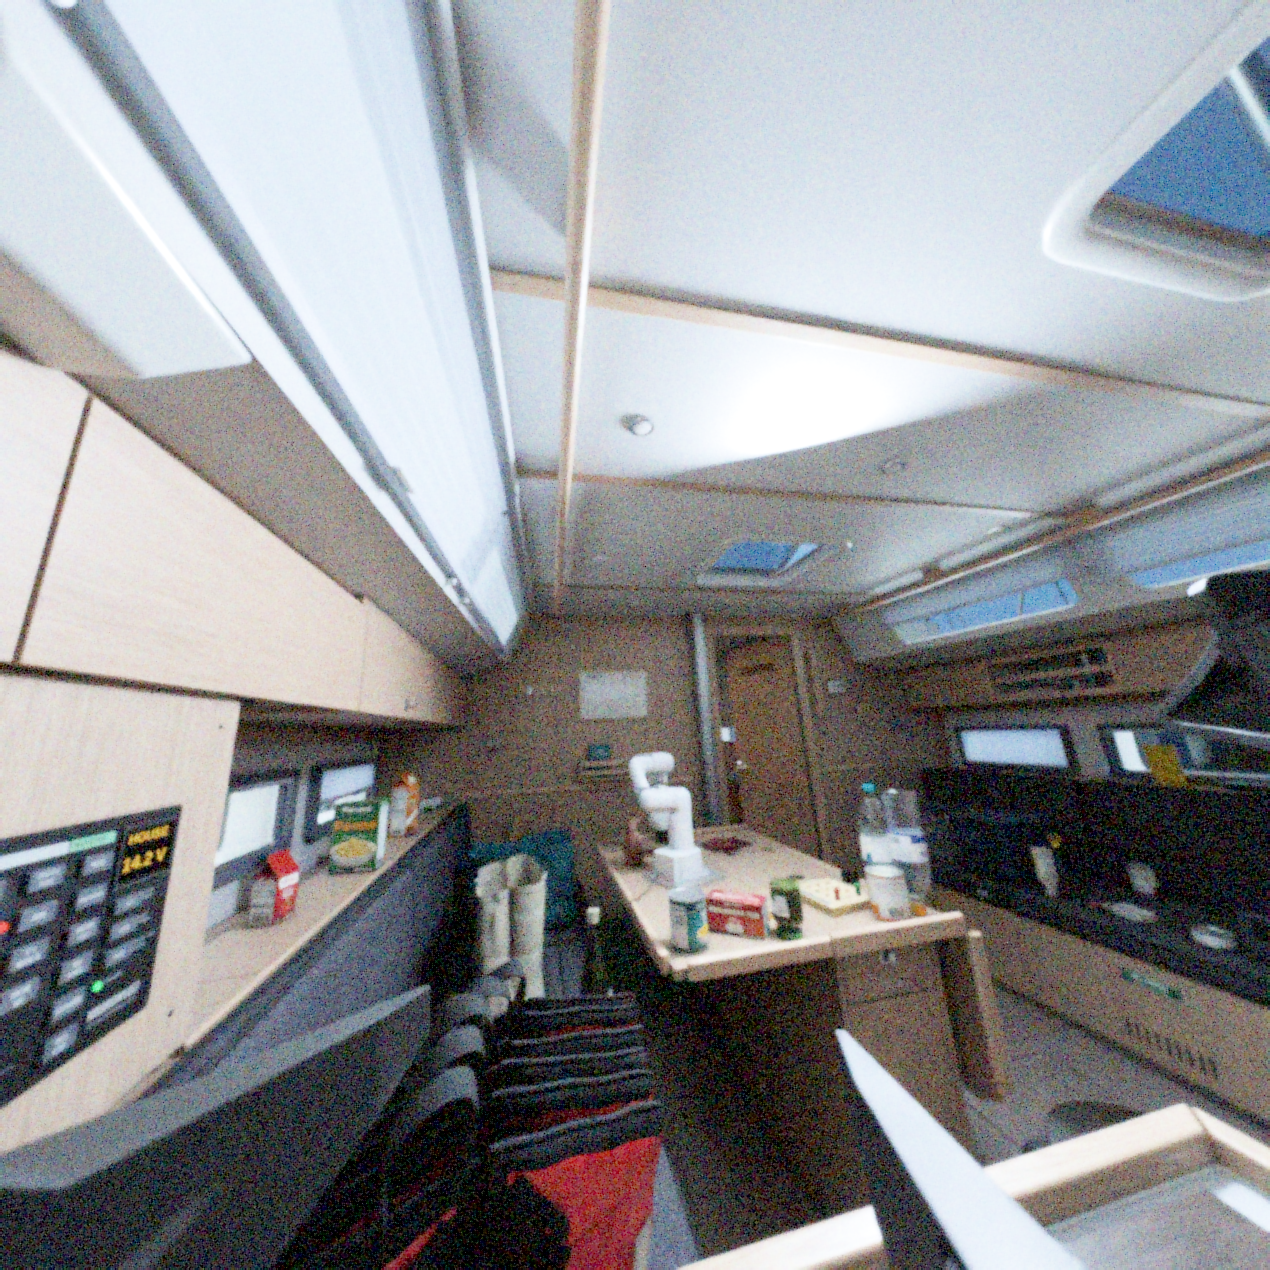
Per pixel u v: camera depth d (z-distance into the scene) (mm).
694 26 444
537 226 612
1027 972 1761
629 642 2653
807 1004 1089
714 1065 1506
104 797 392
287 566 653
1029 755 2454
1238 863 1566
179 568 454
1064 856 2073
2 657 302
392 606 1102
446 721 1852
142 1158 56
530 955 1153
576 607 2462
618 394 923
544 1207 267
